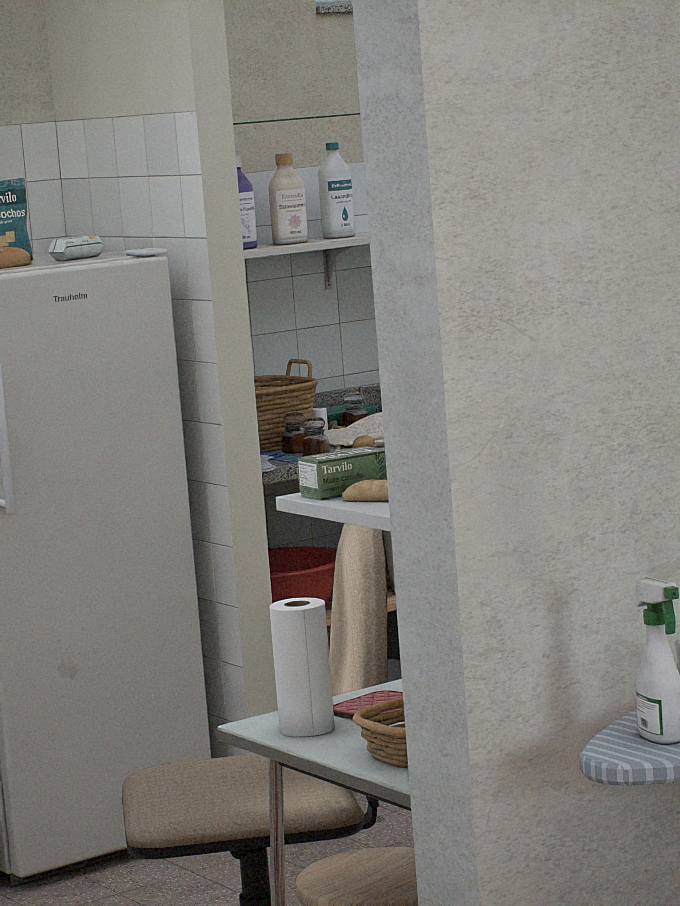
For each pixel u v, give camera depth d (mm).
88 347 5324
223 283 5452
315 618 3743
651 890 3450
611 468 3332
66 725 5374
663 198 3347
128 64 5591
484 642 3221
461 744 3234
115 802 5468
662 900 3465
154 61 5489
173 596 5514
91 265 5316
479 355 3173
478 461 3188
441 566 3209
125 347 5381
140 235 5668
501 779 3260
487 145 3151
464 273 3146
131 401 5402
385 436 3273
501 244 3179
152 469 5451
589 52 3243
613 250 3300
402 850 4085
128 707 5467
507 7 3151
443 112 3102
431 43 3081
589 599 3329
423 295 3149
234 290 5472
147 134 5567
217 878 5360
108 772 5450
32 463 5265
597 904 3388
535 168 3203
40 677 5323
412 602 3280
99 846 5453
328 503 3520
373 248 3229
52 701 5347
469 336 3160
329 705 3780
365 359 6574
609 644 3359
